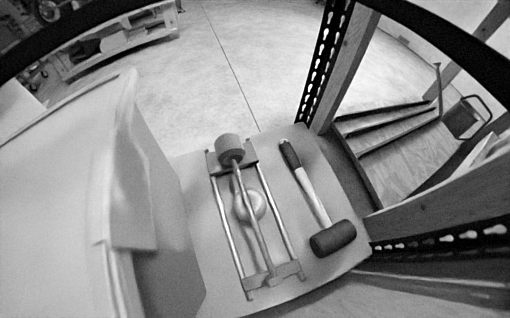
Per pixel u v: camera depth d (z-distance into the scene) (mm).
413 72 1094
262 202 332
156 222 195
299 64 931
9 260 56
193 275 255
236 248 337
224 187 415
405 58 1260
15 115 318
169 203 277
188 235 330
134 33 989
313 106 453
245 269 319
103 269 70
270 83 817
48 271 63
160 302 119
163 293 134
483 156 325
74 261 72
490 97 752
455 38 86
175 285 170
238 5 1864
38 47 104
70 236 81
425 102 694
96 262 72
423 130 602
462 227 122
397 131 587
